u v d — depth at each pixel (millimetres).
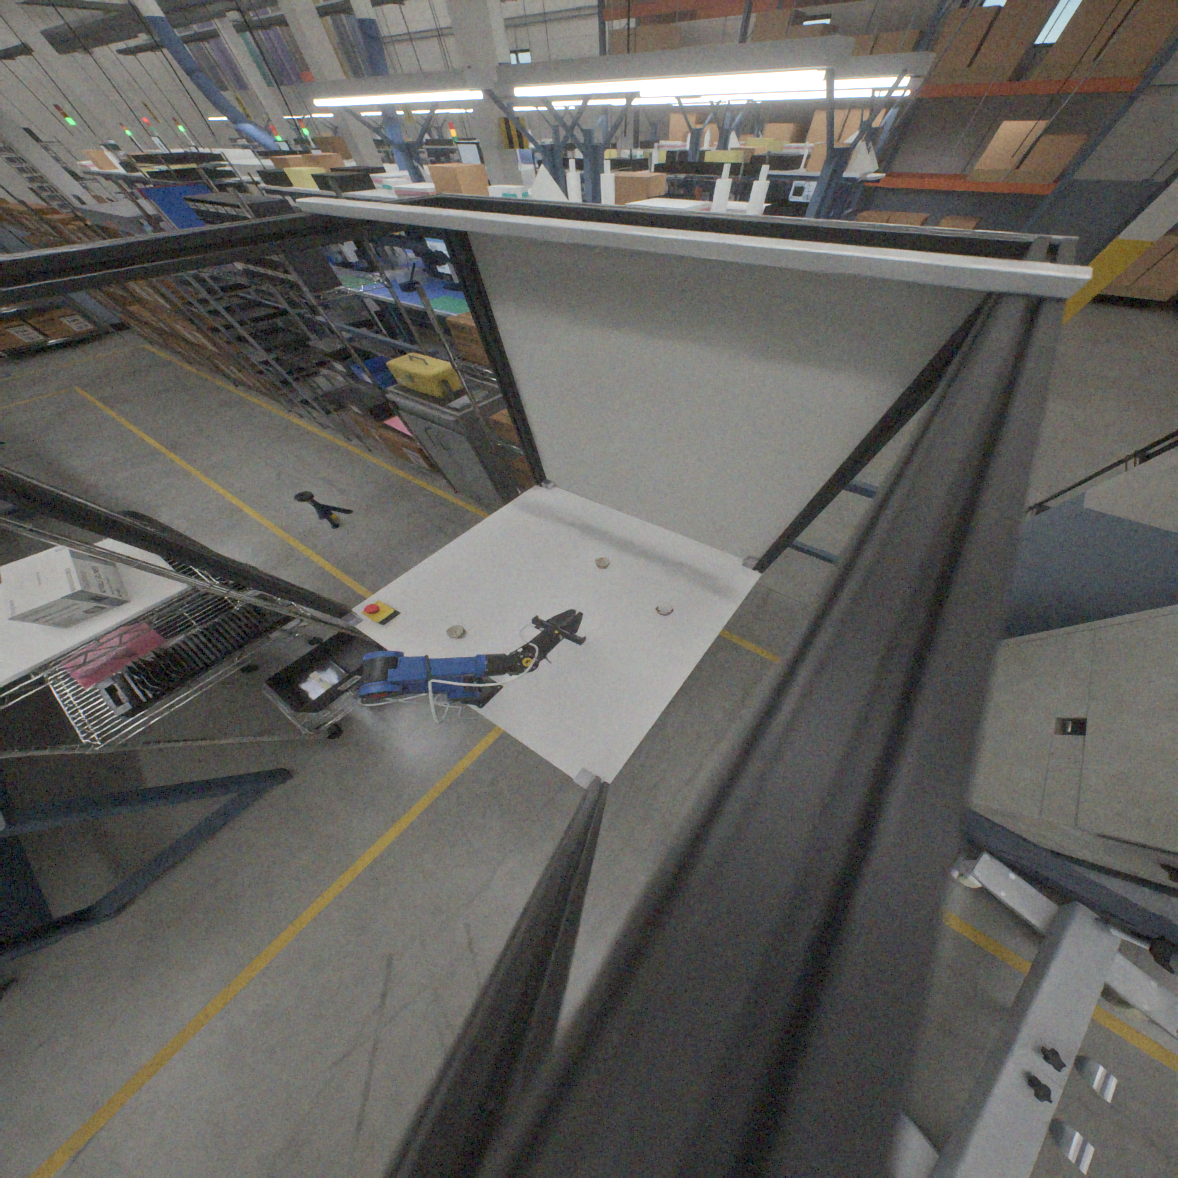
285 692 1547
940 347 504
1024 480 136
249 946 1245
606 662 999
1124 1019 1116
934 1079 1053
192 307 2429
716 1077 53
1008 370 210
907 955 60
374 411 2337
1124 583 1043
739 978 59
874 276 298
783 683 112
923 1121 1010
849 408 634
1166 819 618
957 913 1268
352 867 1372
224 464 3003
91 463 3042
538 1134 63
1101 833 678
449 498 2689
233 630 1056
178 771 1585
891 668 100
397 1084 1063
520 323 846
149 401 3707
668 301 636
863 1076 53
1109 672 868
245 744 1650
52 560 785
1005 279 264
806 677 95
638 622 1076
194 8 5413
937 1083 1049
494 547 1272
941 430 158
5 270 397
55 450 3173
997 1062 970
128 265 457
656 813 1463
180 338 3392
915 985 58
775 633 1956
